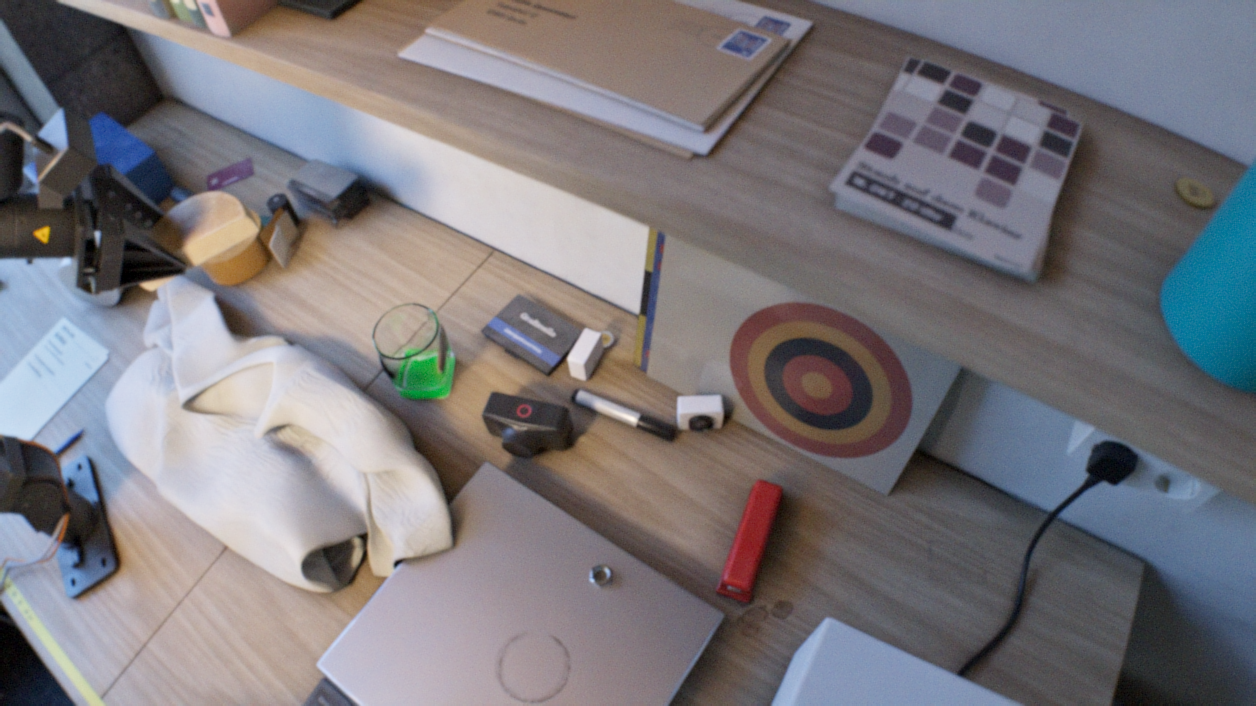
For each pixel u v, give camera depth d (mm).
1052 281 319
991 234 325
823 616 689
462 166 898
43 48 1061
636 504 769
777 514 750
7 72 1209
